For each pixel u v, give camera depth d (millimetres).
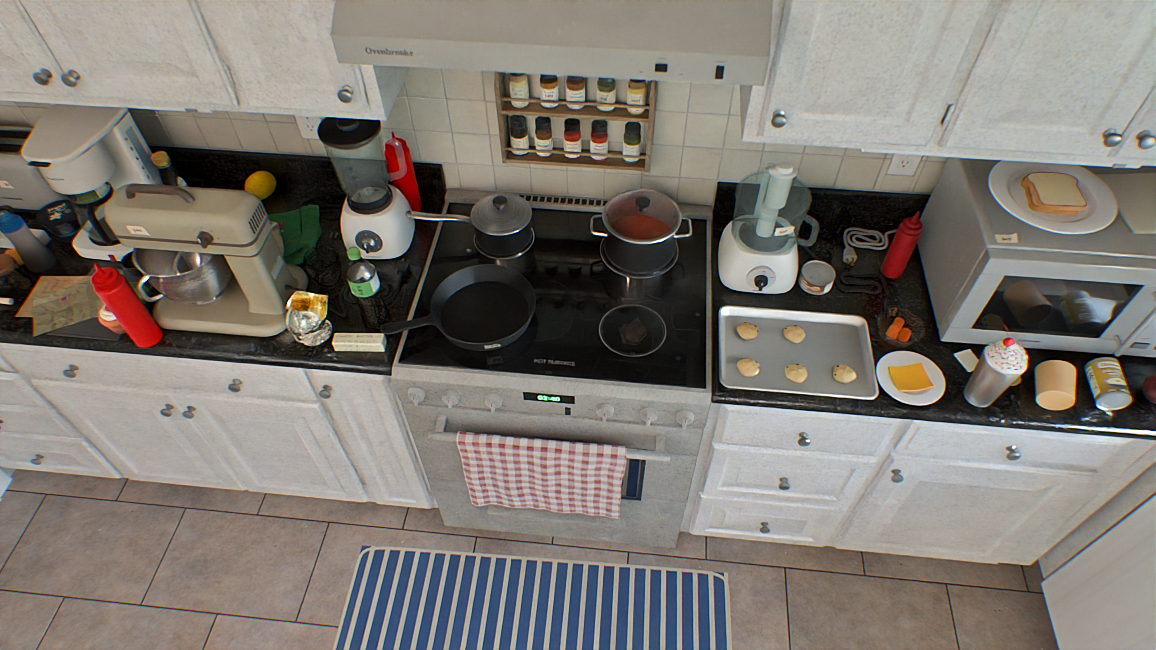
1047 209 1626
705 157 1980
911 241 1837
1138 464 1813
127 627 2308
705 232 2055
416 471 2213
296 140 2082
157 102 1656
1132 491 1913
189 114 2051
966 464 1866
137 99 1640
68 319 1875
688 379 1750
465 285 1930
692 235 2048
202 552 2456
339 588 2378
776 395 1722
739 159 1973
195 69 1554
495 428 1913
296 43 1482
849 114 1480
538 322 1860
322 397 1883
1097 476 1874
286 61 1517
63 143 1793
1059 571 2169
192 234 1647
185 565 2429
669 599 2343
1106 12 1270
